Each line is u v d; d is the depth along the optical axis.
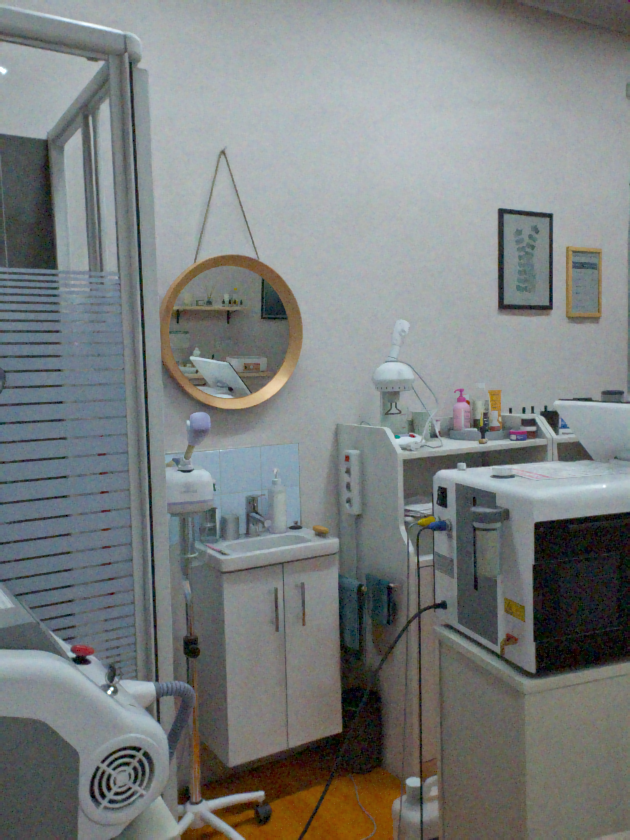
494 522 1.519
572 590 1.516
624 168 3.500
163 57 2.389
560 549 1.498
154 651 1.682
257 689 2.368
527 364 3.252
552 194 3.277
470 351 3.087
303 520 2.725
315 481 2.743
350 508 2.659
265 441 2.632
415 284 2.929
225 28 2.488
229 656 2.313
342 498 2.761
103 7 2.291
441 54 2.938
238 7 2.508
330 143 2.708
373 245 2.822
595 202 3.415
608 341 3.505
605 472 1.701
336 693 2.519
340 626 2.566
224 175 2.509
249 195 2.558
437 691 1.827
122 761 1.016
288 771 2.632
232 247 2.535
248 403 2.554
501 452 3.017
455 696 1.761
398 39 2.834
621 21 3.406
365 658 2.499
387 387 2.632
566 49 3.274
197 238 2.472
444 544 1.794
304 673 2.452
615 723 1.585
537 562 1.480
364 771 2.599
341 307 2.764
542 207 3.251
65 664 0.990
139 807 1.029
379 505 2.564
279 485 2.594
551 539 1.489
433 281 2.973
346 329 2.779
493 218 3.114
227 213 2.521
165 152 2.405
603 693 1.570
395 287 2.882
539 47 3.195
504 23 3.091
